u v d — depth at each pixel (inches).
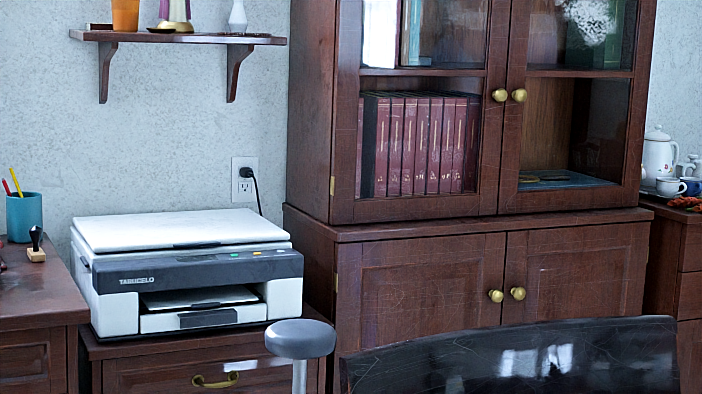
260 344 78.64
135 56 86.94
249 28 90.94
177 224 83.18
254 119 92.87
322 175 86.15
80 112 85.83
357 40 82.52
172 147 89.97
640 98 96.82
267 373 79.46
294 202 92.86
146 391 75.29
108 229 80.37
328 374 86.43
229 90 90.18
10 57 82.49
